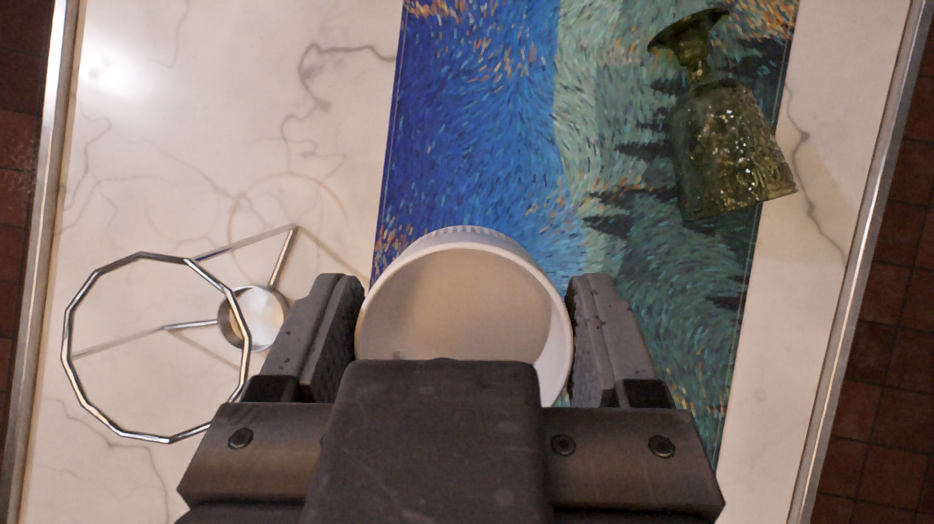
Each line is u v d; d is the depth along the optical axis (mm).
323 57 458
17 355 478
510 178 454
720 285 452
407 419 71
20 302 1420
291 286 473
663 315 456
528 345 180
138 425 489
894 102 429
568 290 152
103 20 465
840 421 1333
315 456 91
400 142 457
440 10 448
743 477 465
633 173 449
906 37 429
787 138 443
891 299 1306
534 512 60
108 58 467
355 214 466
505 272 177
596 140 449
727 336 454
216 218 472
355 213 466
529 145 452
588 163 450
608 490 84
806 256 449
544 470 65
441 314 182
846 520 1349
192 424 487
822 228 447
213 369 482
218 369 482
